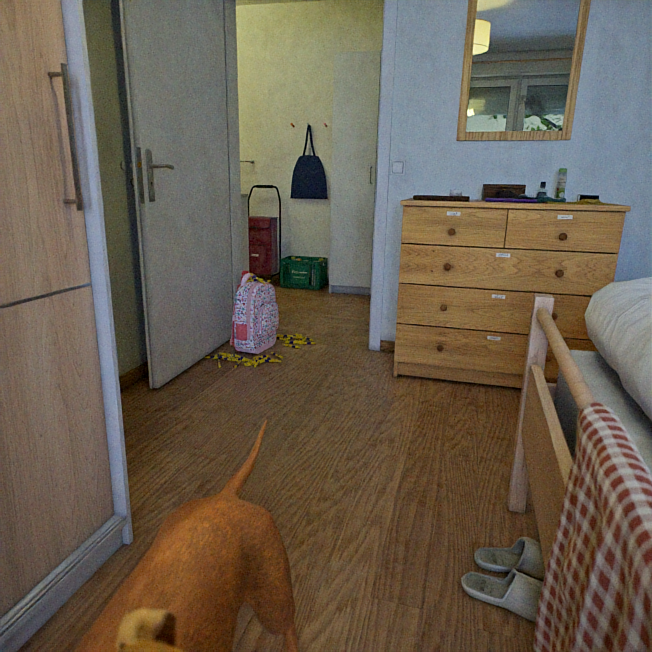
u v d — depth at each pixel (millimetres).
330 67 4771
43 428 1207
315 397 2546
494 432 2229
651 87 2561
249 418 2310
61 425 1260
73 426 1300
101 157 2324
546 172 2771
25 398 1149
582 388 920
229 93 3139
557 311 2511
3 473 1113
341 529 1592
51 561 1273
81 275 1278
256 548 836
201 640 641
